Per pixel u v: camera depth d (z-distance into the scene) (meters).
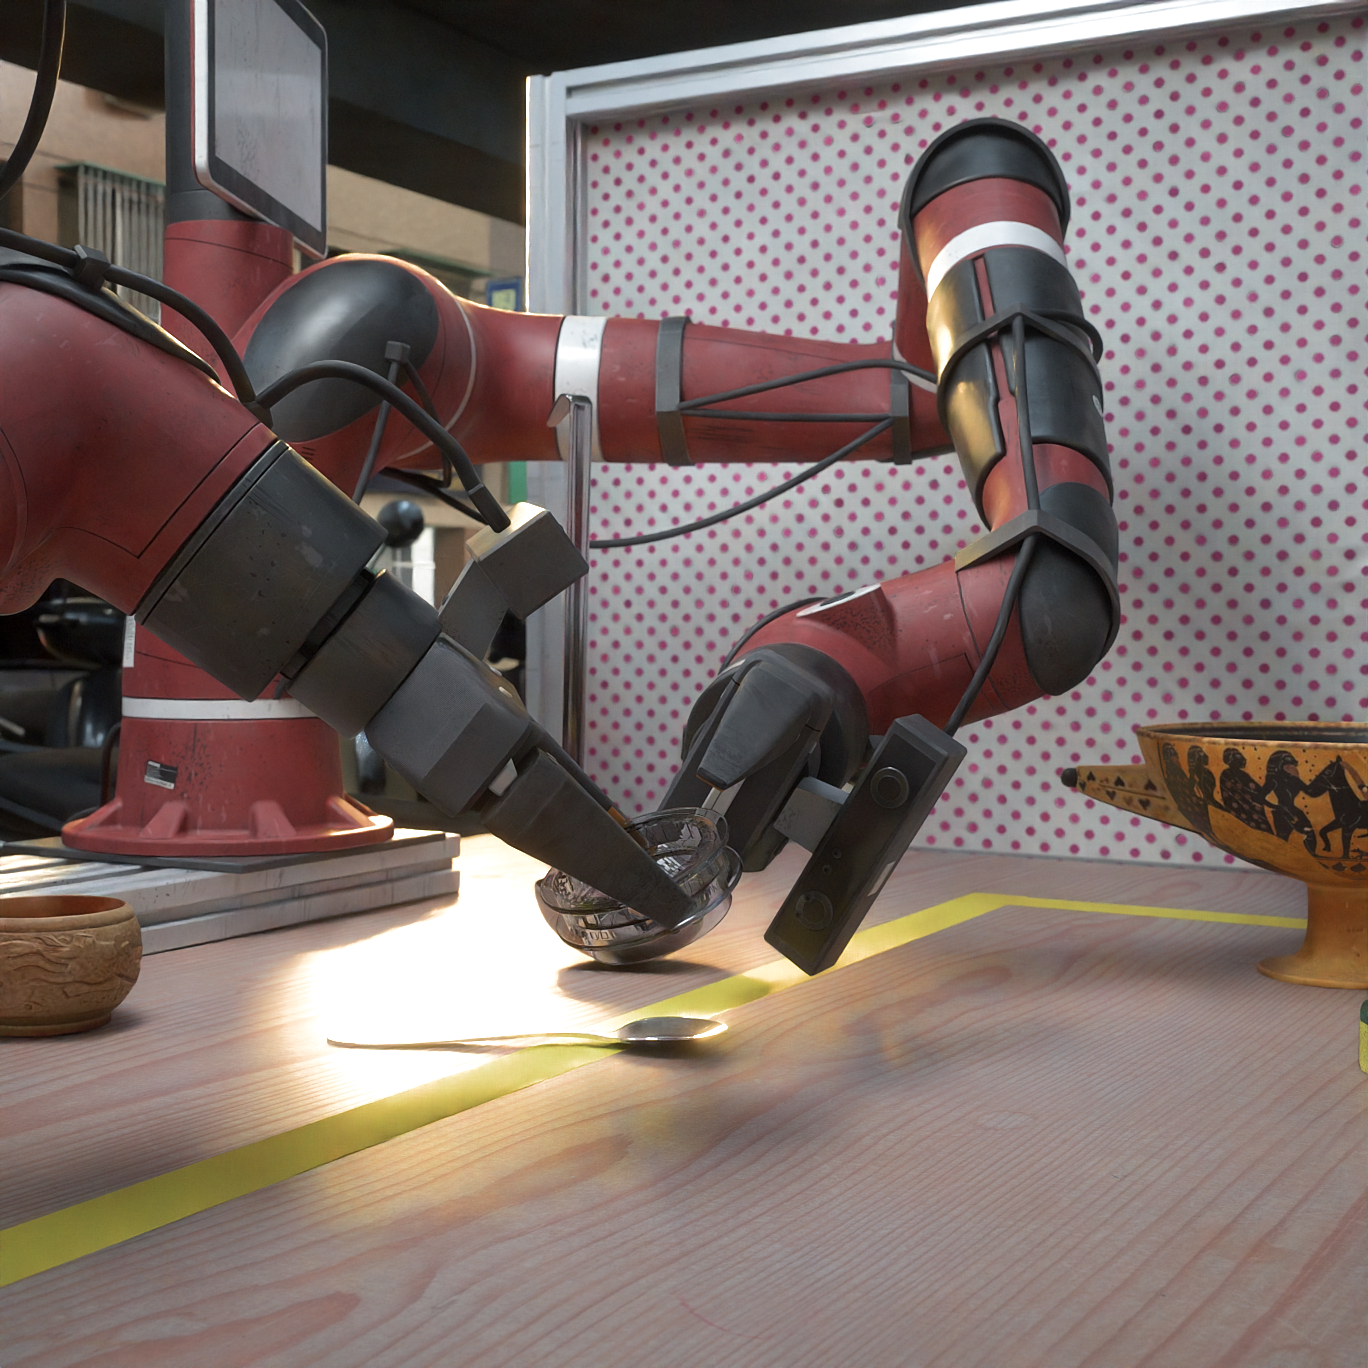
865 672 0.967
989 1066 0.821
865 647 0.977
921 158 1.248
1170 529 1.481
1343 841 0.957
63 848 1.193
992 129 1.257
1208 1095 0.772
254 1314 0.524
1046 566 0.968
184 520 0.649
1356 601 1.415
